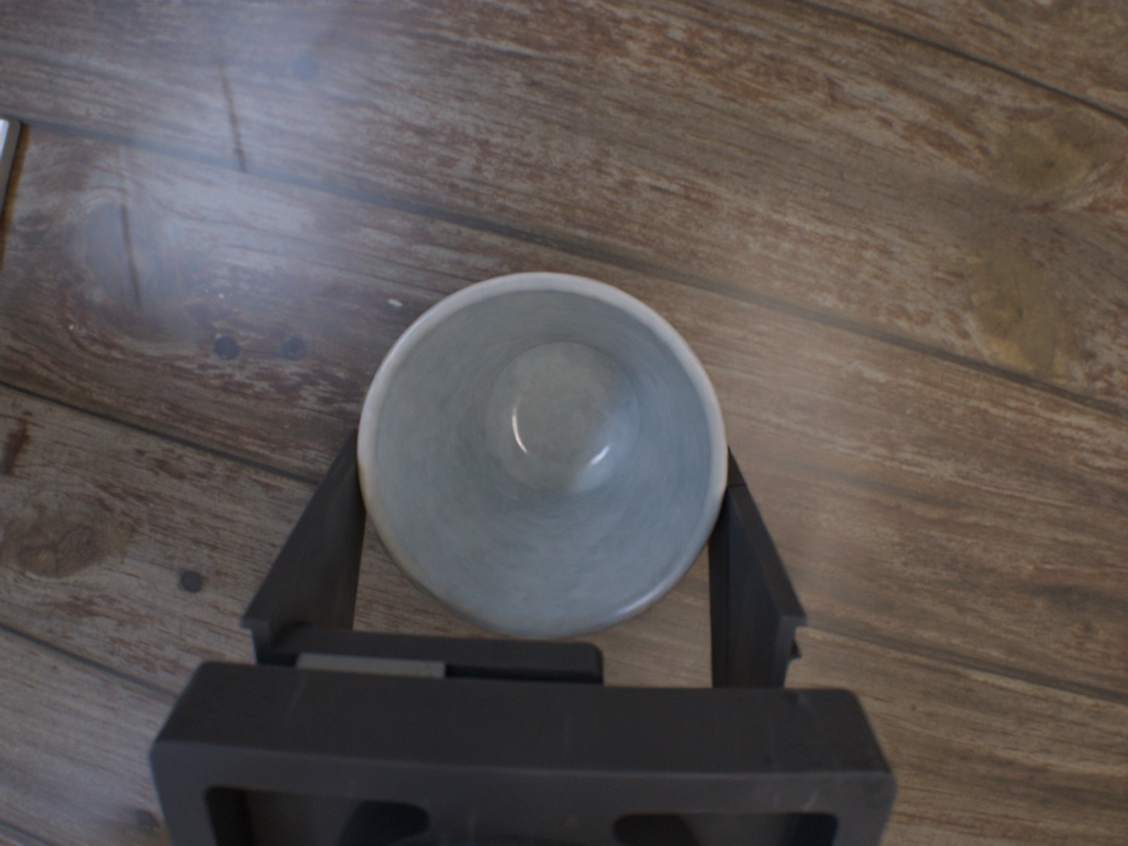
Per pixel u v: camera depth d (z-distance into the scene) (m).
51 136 0.273
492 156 0.265
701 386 0.178
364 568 0.284
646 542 0.204
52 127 0.273
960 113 0.253
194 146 0.270
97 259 0.278
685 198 0.262
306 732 0.107
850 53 0.253
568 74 0.260
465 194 0.267
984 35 0.249
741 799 0.105
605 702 0.116
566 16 0.258
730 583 0.172
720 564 0.183
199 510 0.286
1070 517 0.266
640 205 0.264
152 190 0.273
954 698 0.276
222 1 0.264
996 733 0.277
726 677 0.170
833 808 0.106
